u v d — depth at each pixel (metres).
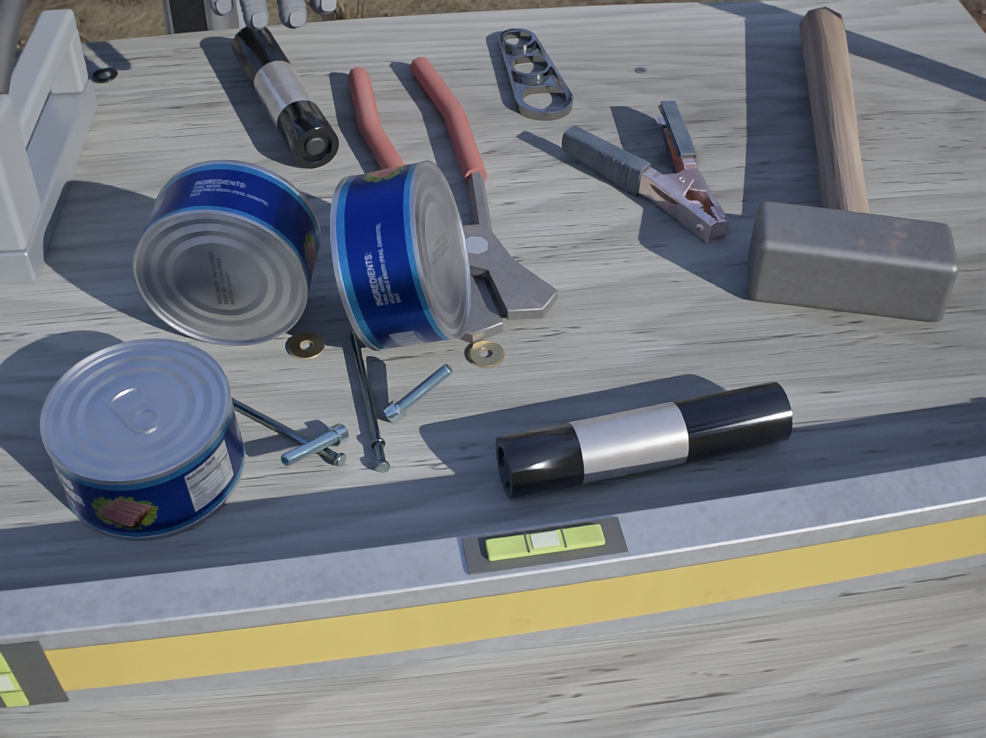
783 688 0.469
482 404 0.577
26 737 0.452
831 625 0.489
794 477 0.545
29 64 0.659
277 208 0.563
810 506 0.467
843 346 0.604
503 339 0.608
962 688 0.466
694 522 0.463
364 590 0.441
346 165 0.710
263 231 0.552
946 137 0.736
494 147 0.722
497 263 0.626
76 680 0.450
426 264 0.552
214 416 0.519
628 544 0.456
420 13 2.329
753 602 0.491
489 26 0.822
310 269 0.579
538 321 0.617
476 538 0.456
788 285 0.612
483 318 0.608
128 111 0.753
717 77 0.779
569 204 0.683
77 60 0.714
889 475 0.478
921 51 0.809
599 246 0.658
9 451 0.555
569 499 0.537
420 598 0.446
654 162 0.712
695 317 0.619
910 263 0.590
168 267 0.572
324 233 0.666
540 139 0.728
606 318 0.618
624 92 0.765
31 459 0.552
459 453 0.556
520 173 0.704
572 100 0.746
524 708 0.464
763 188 0.695
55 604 0.435
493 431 0.565
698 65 0.789
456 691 0.470
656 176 0.674
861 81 0.779
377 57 0.794
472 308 0.613
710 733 0.456
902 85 0.777
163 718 0.460
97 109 0.755
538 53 0.793
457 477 0.546
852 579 0.493
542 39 0.810
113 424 0.518
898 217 0.615
